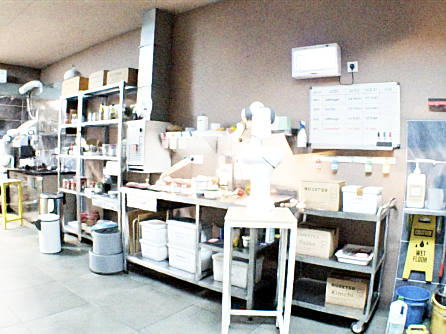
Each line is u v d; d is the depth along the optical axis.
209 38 3.351
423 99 2.167
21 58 5.053
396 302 1.929
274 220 1.733
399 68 2.265
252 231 2.248
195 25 3.465
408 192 2.067
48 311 2.148
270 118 2.078
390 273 2.314
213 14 3.317
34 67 5.733
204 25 3.390
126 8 3.414
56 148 5.363
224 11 3.233
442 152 2.085
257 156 1.882
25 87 5.194
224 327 1.772
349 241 2.524
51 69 5.585
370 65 2.402
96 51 4.634
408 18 2.190
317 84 2.677
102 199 3.731
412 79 2.210
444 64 2.053
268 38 2.941
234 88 3.173
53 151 5.438
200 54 3.424
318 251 2.261
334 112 2.579
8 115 5.878
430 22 2.088
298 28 2.760
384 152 2.360
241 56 3.120
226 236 1.756
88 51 4.776
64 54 5.049
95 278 2.920
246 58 3.087
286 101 2.851
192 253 2.709
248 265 2.382
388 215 2.279
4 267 2.868
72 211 4.903
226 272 1.761
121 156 3.520
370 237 2.422
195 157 3.460
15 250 3.449
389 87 2.306
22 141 5.910
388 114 2.319
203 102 3.402
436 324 1.791
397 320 1.886
